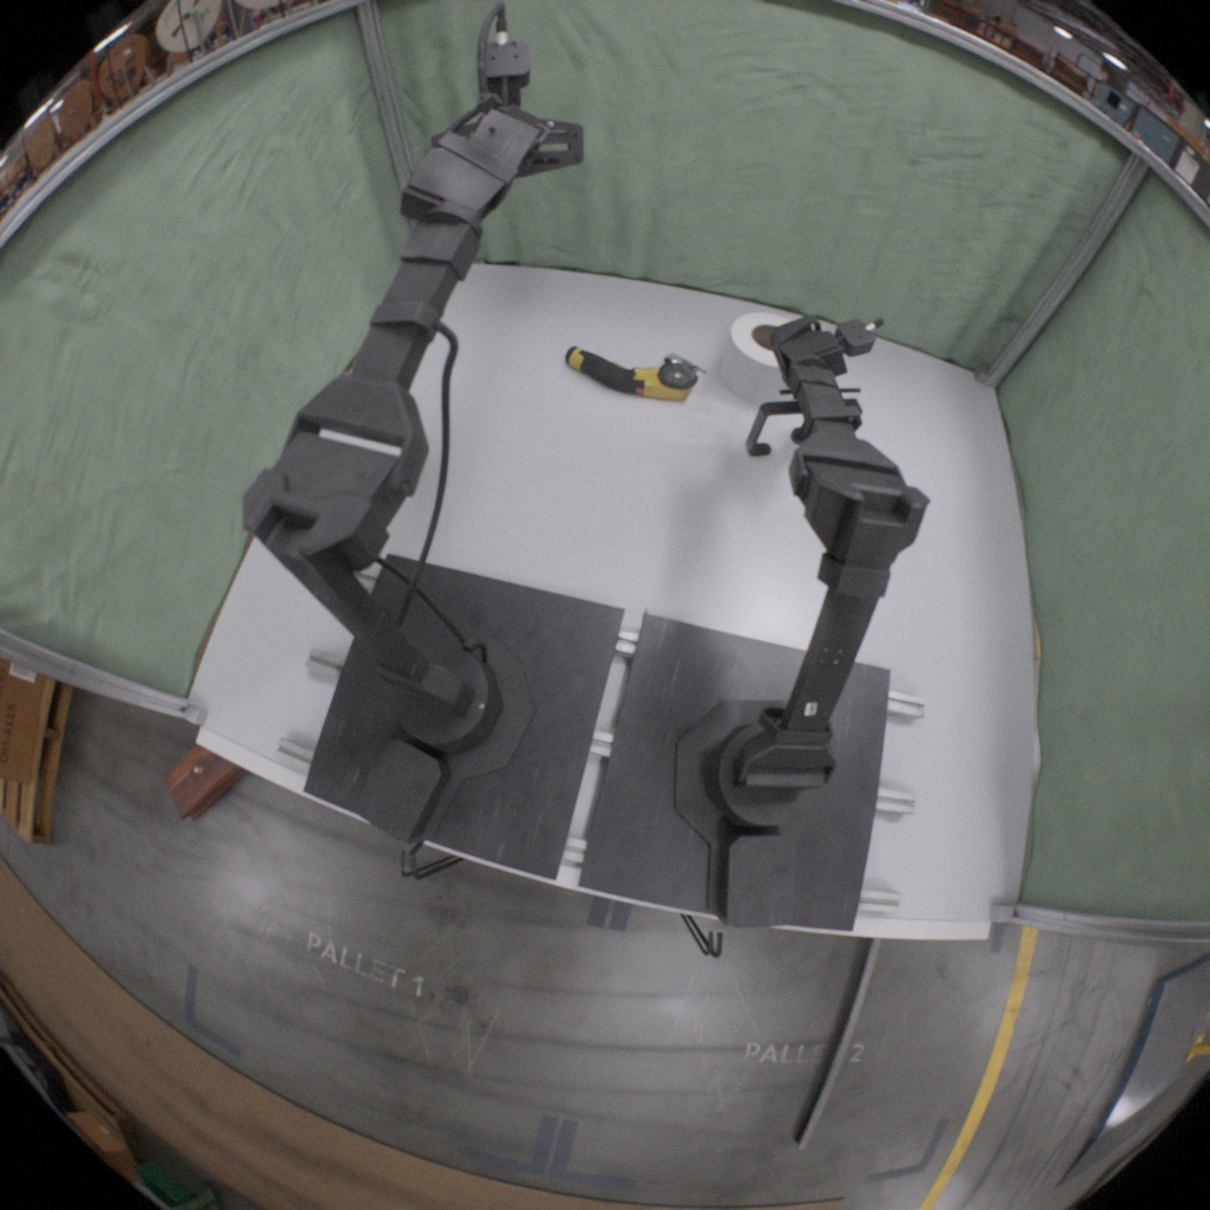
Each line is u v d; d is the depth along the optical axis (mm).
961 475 875
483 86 287
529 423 887
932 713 710
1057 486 752
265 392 742
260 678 710
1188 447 422
